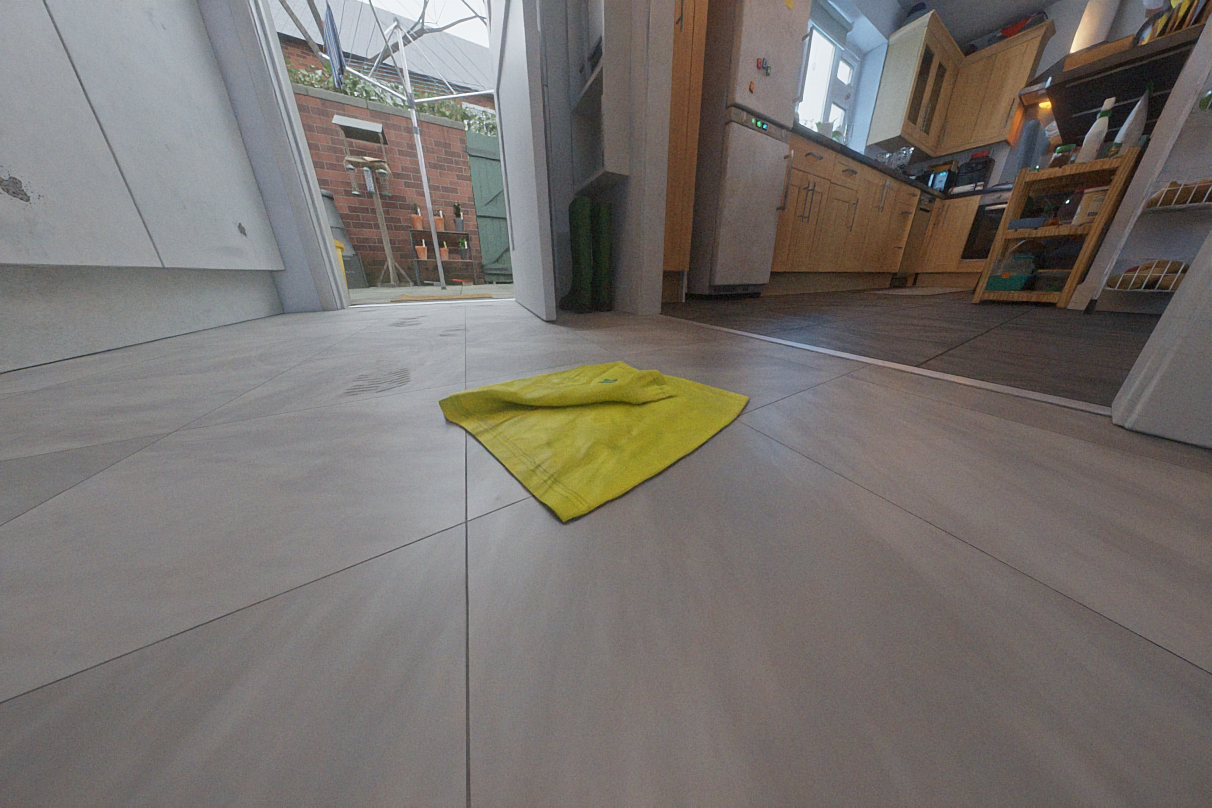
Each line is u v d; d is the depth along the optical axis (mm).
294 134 1160
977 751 100
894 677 119
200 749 101
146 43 758
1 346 485
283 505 207
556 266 1418
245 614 141
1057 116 1602
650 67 926
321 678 119
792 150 1687
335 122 2979
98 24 654
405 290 2887
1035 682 117
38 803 91
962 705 111
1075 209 2073
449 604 145
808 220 2047
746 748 101
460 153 3876
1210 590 151
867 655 126
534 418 325
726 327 894
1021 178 1452
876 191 2541
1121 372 484
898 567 163
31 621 138
